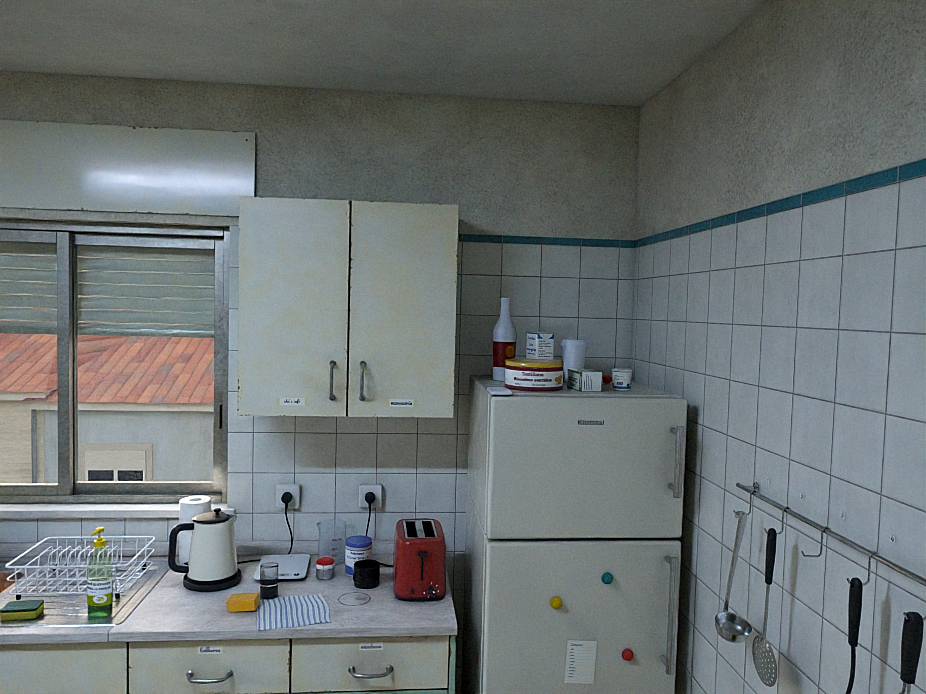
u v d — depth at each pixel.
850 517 1.362
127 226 2.510
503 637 2.000
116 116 2.428
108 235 2.549
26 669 1.926
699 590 2.022
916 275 1.202
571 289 2.623
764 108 1.717
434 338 2.262
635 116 2.610
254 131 2.477
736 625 1.694
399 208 2.227
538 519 1.990
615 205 2.622
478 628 2.137
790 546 1.565
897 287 1.247
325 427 2.561
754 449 1.730
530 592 2.000
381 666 2.025
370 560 2.334
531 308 2.612
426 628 2.011
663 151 2.370
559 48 2.053
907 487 1.213
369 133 2.517
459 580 2.644
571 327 2.631
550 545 1.999
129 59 2.244
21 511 2.447
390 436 2.587
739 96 1.845
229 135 2.454
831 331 1.434
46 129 2.393
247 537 2.555
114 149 2.419
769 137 1.691
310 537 2.578
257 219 2.186
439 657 2.041
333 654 2.009
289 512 2.565
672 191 2.285
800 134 1.560
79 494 2.583
